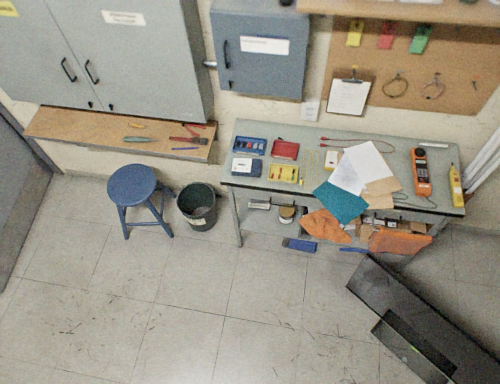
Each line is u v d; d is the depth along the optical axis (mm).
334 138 1776
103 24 1321
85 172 2695
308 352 2087
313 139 1778
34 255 2455
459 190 1575
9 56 1556
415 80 1454
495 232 2357
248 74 1438
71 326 2212
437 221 1641
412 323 1856
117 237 2497
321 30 1359
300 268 2336
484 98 1468
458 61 1348
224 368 2062
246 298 2254
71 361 2113
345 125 1771
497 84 1401
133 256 2423
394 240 1776
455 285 2243
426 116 1627
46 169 2692
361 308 2197
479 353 1559
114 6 1248
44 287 2341
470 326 2122
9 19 1381
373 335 2118
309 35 1243
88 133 1908
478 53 1306
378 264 1714
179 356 2103
